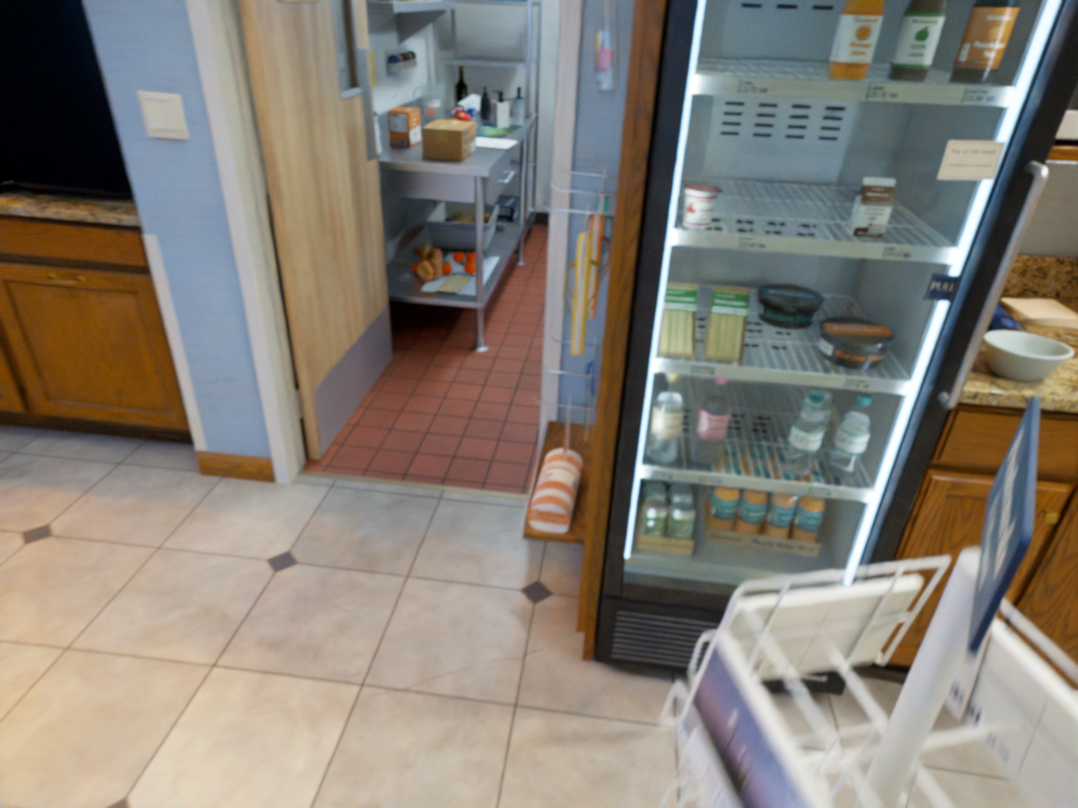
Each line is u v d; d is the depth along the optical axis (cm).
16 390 263.7
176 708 177.5
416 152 335.7
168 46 190.3
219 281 222.3
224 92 194.4
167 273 223.3
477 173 314.4
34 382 260.2
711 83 123.3
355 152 275.1
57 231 229.3
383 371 334.1
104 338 247.1
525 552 230.7
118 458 267.7
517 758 168.8
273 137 212.2
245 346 232.7
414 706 179.9
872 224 135.3
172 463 266.2
